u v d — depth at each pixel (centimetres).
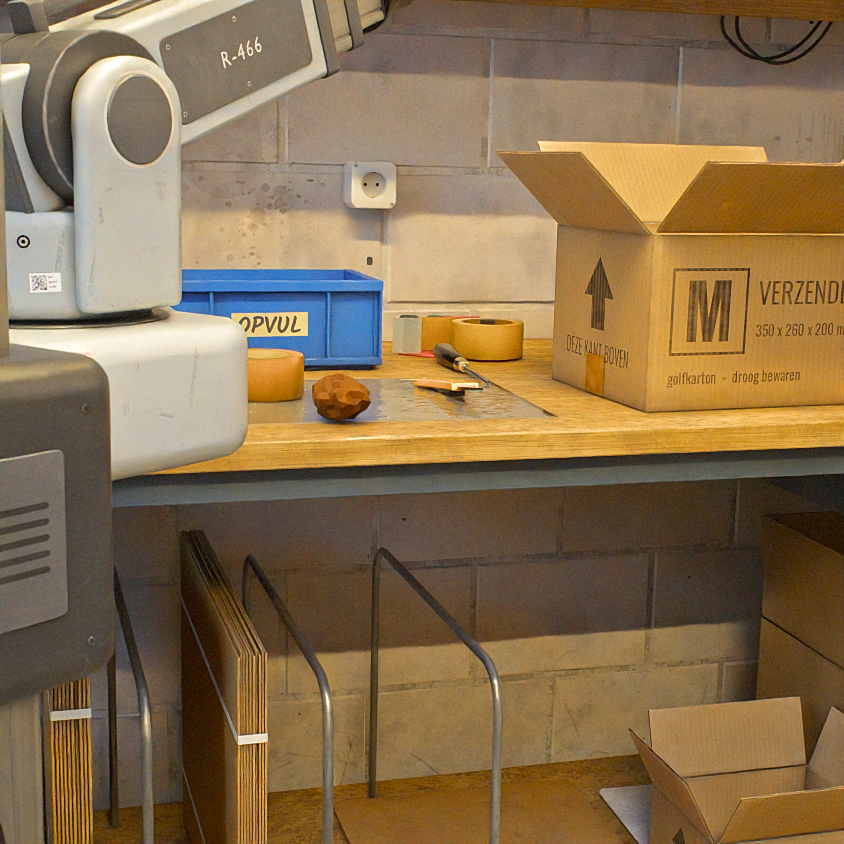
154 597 217.7
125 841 207.4
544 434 148.4
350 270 202.4
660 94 226.0
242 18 101.0
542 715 240.3
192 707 196.8
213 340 90.7
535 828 212.6
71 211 89.7
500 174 221.5
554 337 182.7
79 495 69.8
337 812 216.4
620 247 164.2
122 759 221.0
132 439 85.9
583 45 220.9
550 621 237.5
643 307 159.5
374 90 213.1
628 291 162.8
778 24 229.6
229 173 209.3
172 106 90.4
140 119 87.9
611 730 244.7
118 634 217.2
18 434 66.4
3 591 66.7
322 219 214.4
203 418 90.4
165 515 215.9
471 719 236.7
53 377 68.0
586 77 222.0
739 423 155.2
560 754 242.7
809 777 206.3
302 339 185.9
